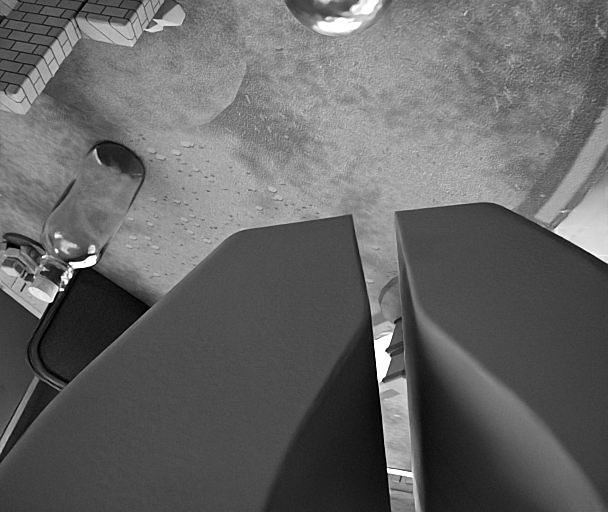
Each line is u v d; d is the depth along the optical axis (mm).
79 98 413
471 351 60
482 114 321
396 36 301
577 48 273
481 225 82
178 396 60
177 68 361
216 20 324
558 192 345
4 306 1859
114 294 633
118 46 362
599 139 307
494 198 365
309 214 437
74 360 597
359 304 70
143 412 59
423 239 80
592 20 261
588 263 71
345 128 361
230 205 460
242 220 470
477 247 77
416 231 83
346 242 82
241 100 371
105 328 620
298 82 345
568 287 67
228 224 481
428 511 86
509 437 57
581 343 59
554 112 304
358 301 70
